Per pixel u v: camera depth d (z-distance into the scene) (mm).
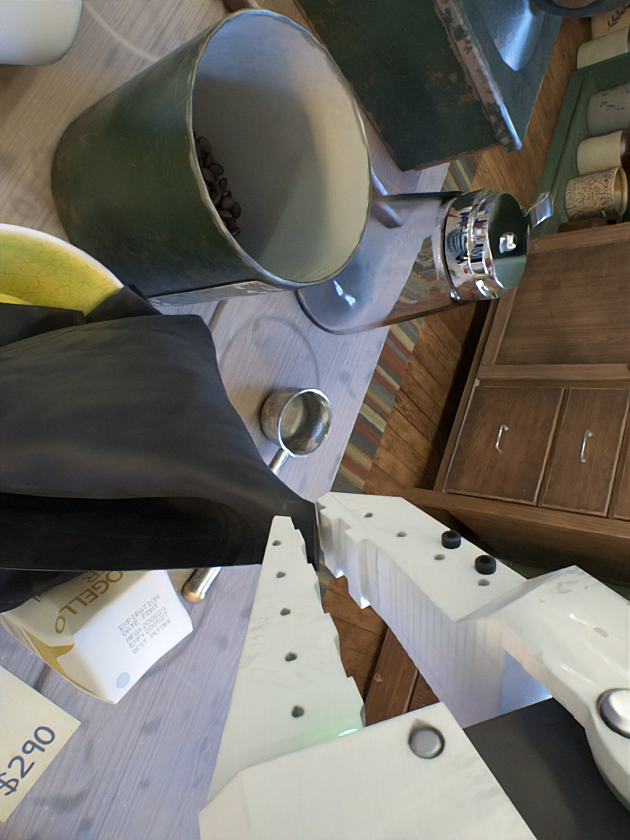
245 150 308
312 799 64
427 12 326
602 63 2652
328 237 281
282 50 244
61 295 230
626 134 2481
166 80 206
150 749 328
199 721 353
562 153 2552
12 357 169
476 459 1790
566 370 1744
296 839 61
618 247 1844
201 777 357
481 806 62
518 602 81
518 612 80
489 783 64
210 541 149
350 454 1685
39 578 194
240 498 127
